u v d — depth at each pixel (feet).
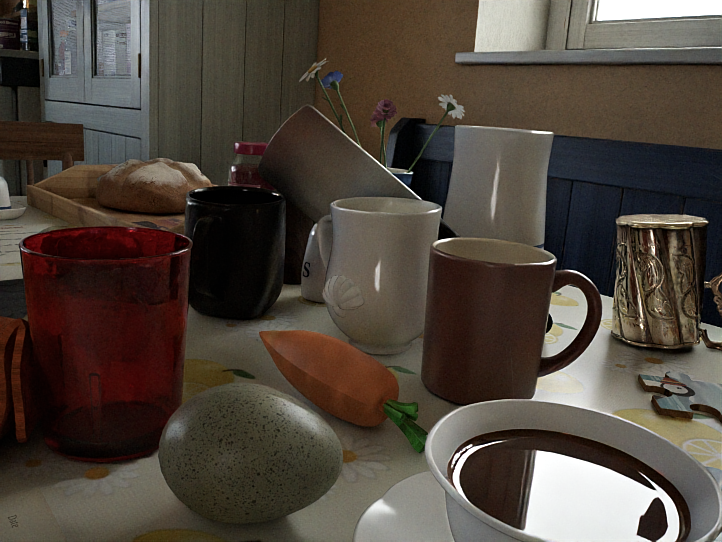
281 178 1.813
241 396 0.890
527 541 0.613
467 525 0.700
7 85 7.425
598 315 1.367
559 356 1.413
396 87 5.164
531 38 4.926
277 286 1.853
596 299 1.361
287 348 1.308
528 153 1.924
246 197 1.927
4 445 1.086
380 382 1.195
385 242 1.494
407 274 1.515
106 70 5.819
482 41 4.582
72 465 1.044
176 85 5.087
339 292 1.526
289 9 5.584
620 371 1.621
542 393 1.456
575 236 4.012
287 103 5.780
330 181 1.770
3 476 0.999
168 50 4.984
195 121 5.256
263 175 1.829
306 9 5.692
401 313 1.523
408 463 1.125
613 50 3.692
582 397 1.448
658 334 1.760
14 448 1.079
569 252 4.055
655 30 4.390
